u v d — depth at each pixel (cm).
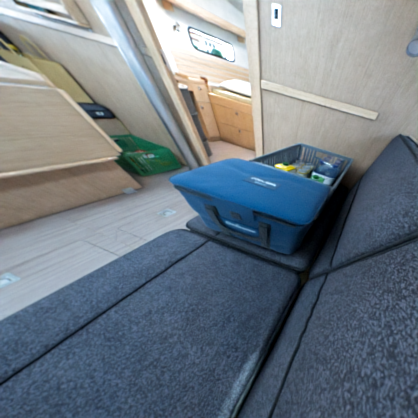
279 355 26.0
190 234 46.7
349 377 10.2
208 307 32.8
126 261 36.6
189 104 129.0
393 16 44.2
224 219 36.7
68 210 85.0
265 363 30.5
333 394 10.5
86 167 82.6
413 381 7.1
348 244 29.8
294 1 48.0
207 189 29.7
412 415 6.4
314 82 62.6
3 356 22.8
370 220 26.1
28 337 24.7
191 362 26.3
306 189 38.3
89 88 108.3
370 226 24.6
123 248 75.7
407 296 10.3
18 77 55.5
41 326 25.9
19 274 59.7
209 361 26.9
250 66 64.7
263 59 62.2
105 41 77.3
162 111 92.1
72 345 25.0
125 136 127.4
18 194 69.3
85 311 28.4
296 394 14.6
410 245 14.3
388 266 14.4
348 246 29.1
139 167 121.2
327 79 60.4
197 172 33.4
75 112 67.6
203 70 178.0
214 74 187.0
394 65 51.6
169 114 95.1
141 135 132.2
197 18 149.0
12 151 60.1
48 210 79.2
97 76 97.4
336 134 76.1
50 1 71.7
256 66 64.0
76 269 64.9
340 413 9.2
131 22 67.4
